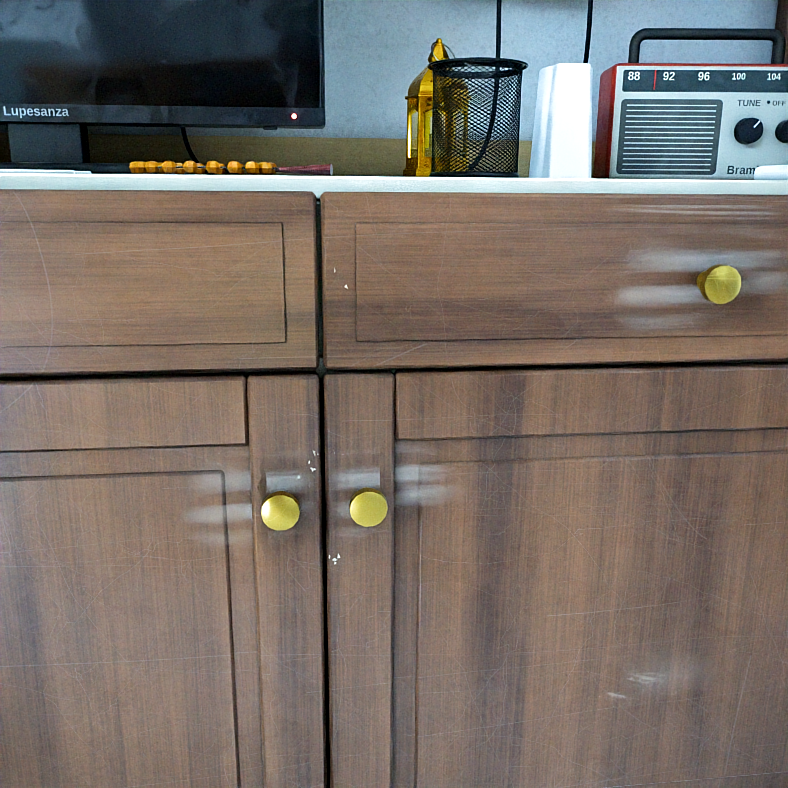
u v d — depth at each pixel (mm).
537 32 958
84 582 620
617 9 962
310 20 751
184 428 596
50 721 646
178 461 608
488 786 716
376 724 681
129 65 750
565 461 645
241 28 748
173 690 653
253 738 677
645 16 968
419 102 730
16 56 741
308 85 765
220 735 669
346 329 592
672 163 872
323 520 727
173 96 759
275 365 592
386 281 585
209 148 933
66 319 564
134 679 646
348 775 691
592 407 632
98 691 645
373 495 600
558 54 967
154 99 759
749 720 733
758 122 849
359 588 647
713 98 855
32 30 736
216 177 572
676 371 633
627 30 970
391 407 611
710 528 676
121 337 571
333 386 601
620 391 632
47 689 639
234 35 749
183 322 574
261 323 581
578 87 769
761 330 631
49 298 559
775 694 729
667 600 689
